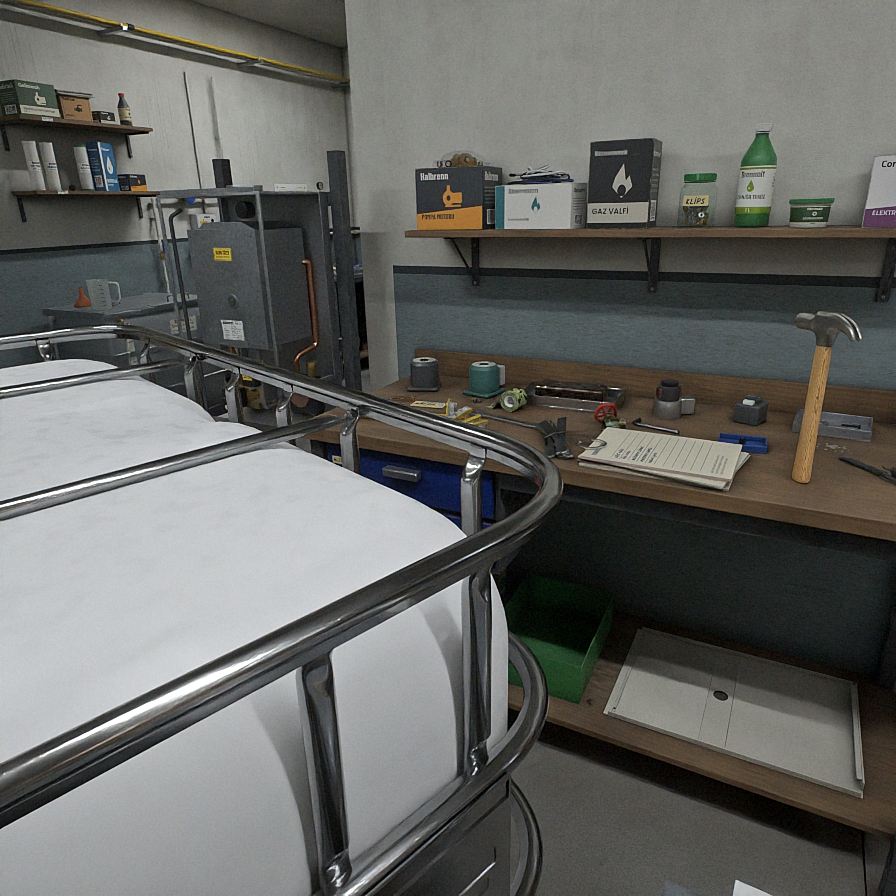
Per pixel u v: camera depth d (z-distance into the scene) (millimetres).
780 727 1631
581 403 1744
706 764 1534
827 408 1647
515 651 691
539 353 1984
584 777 1701
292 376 916
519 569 2274
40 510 596
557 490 532
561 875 1455
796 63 1473
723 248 1660
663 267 1741
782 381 1681
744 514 1229
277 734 428
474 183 1732
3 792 268
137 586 470
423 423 726
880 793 1449
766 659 1857
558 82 1717
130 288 4380
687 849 1506
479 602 488
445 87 1860
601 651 1928
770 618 1910
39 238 3818
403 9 1845
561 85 1716
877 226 1366
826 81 1458
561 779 1697
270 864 431
